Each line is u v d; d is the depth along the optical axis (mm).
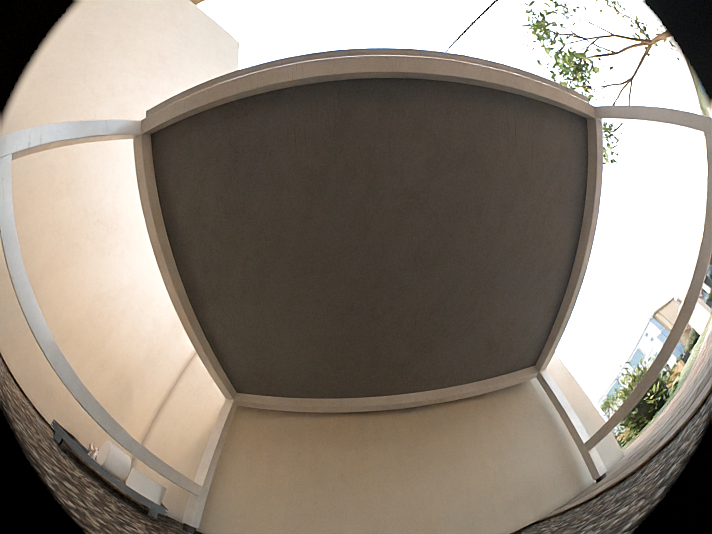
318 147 569
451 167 591
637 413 634
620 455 315
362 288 734
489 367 916
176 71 925
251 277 715
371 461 743
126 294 801
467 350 860
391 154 579
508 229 662
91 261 583
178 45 823
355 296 745
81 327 482
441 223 655
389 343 827
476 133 550
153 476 465
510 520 357
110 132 332
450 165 589
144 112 785
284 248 678
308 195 619
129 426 577
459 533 379
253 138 550
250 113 521
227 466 658
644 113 212
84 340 484
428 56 452
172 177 574
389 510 528
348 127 550
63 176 366
